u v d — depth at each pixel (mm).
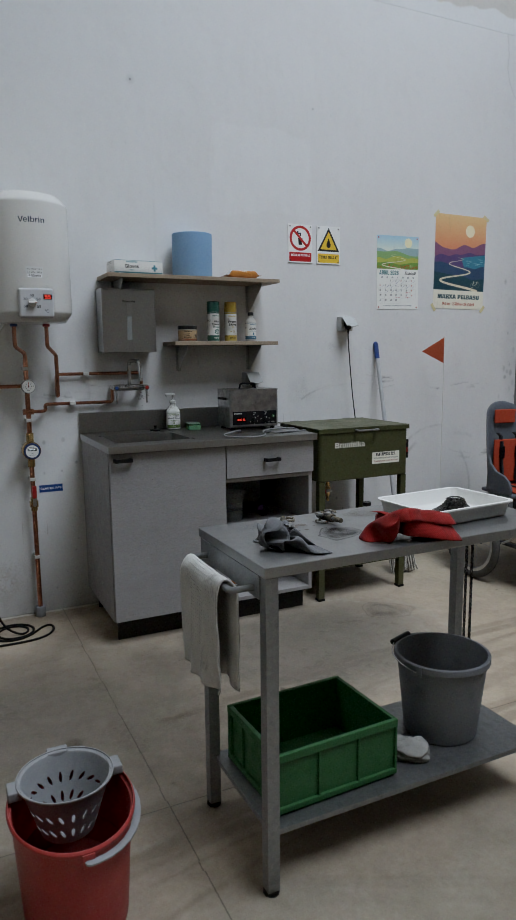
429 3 3877
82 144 3179
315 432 3376
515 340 4499
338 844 1761
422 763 1844
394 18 3794
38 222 2801
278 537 1601
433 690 1884
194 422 3496
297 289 3760
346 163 3786
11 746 2221
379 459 3521
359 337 3975
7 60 2999
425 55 3912
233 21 3407
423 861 1699
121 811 1638
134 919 1534
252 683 2628
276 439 3150
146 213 3349
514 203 4340
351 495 4100
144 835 1802
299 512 3415
